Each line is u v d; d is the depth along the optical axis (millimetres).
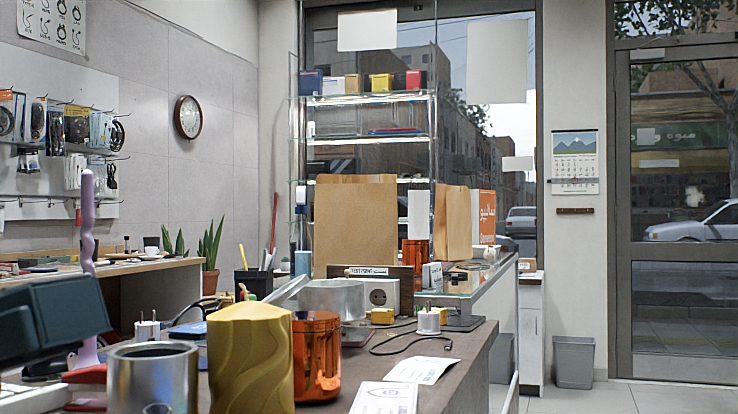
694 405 3761
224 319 680
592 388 4128
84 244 856
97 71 3249
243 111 4789
